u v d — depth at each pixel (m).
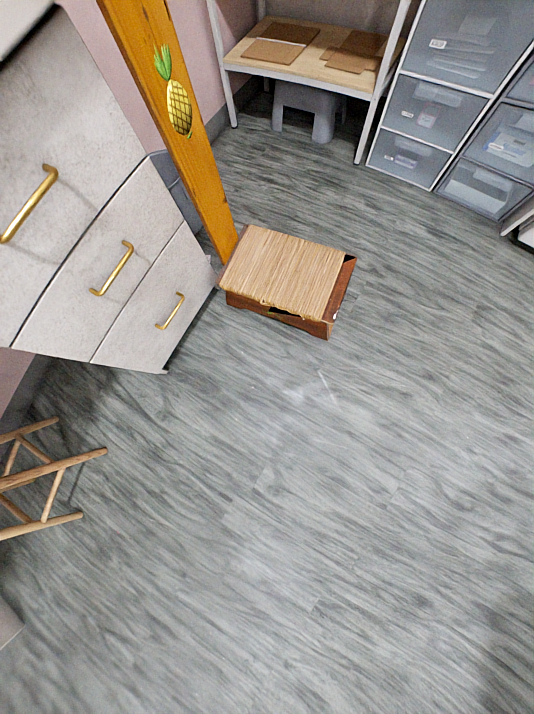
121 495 0.795
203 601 0.696
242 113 1.109
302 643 0.639
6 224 0.244
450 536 0.659
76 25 0.485
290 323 0.802
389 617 0.629
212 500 0.762
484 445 0.701
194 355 0.868
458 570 0.634
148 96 0.258
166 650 0.671
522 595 0.597
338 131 1.017
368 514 0.703
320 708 0.595
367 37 0.732
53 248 0.310
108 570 0.744
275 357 0.835
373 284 0.849
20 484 0.762
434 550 0.656
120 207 0.372
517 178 0.678
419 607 0.624
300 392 0.803
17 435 0.685
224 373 0.843
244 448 0.786
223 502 0.758
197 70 0.793
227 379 0.838
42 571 0.764
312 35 0.759
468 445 0.708
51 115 0.227
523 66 0.493
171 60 0.261
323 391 0.795
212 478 0.777
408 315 0.813
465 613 0.605
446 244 0.850
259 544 0.719
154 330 0.642
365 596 0.651
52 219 0.289
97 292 0.395
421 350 0.785
